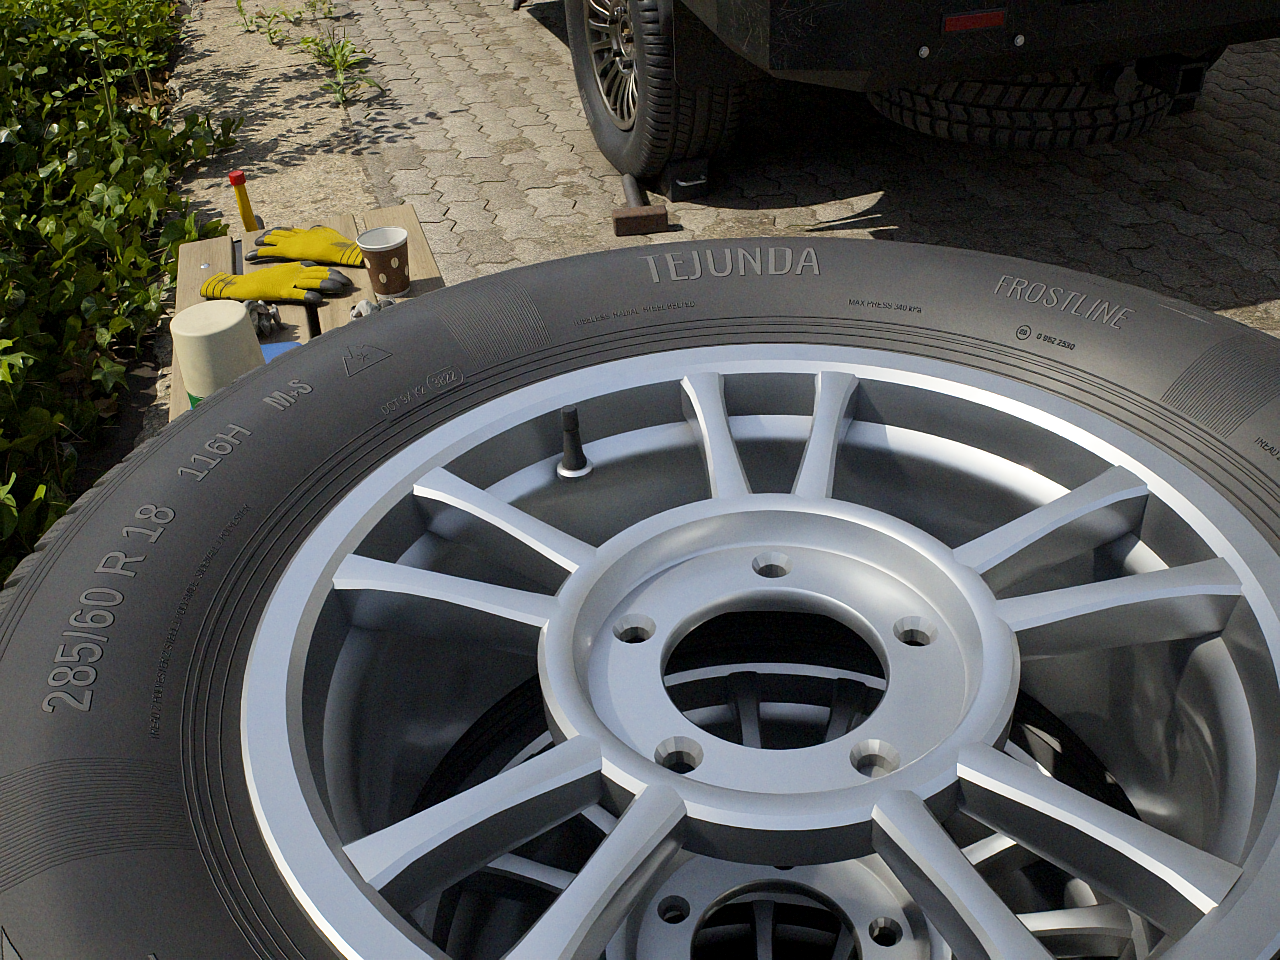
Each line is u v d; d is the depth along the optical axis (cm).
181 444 62.4
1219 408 61.8
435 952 40.2
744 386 73.0
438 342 71.6
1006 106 263.9
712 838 47.3
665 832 45.9
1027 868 82.6
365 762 57.2
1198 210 289.8
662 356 73.3
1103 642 55.8
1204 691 54.5
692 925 76.7
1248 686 51.8
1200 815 57.2
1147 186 304.9
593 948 42.4
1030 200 300.5
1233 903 39.5
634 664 56.9
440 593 57.4
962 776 47.6
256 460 62.1
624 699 55.0
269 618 54.7
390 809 66.6
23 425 181.4
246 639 54.7
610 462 72.7
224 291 172.9
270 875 43.8
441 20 501.8
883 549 61.4
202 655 52.2
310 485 63.0
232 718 50.6
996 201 301.0
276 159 362.7
